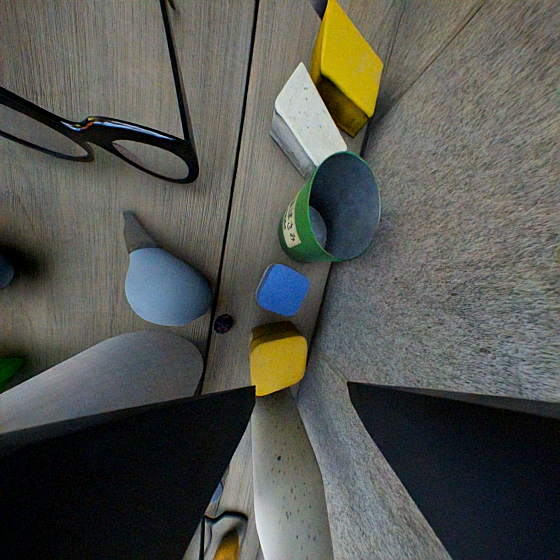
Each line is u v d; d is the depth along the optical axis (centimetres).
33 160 10.0
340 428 15.9
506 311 7.5
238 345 18.7
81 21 9.8
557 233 6.7
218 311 16.8
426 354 10.1
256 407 17.9
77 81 10.1
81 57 10.0
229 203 15.1
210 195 14.1
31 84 9.5
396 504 10.4
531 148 7.8
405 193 13.4
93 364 9.6
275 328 18.2
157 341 13.3
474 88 10.3
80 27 9.8
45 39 9.4
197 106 12.5
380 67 15.5
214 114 13.1
